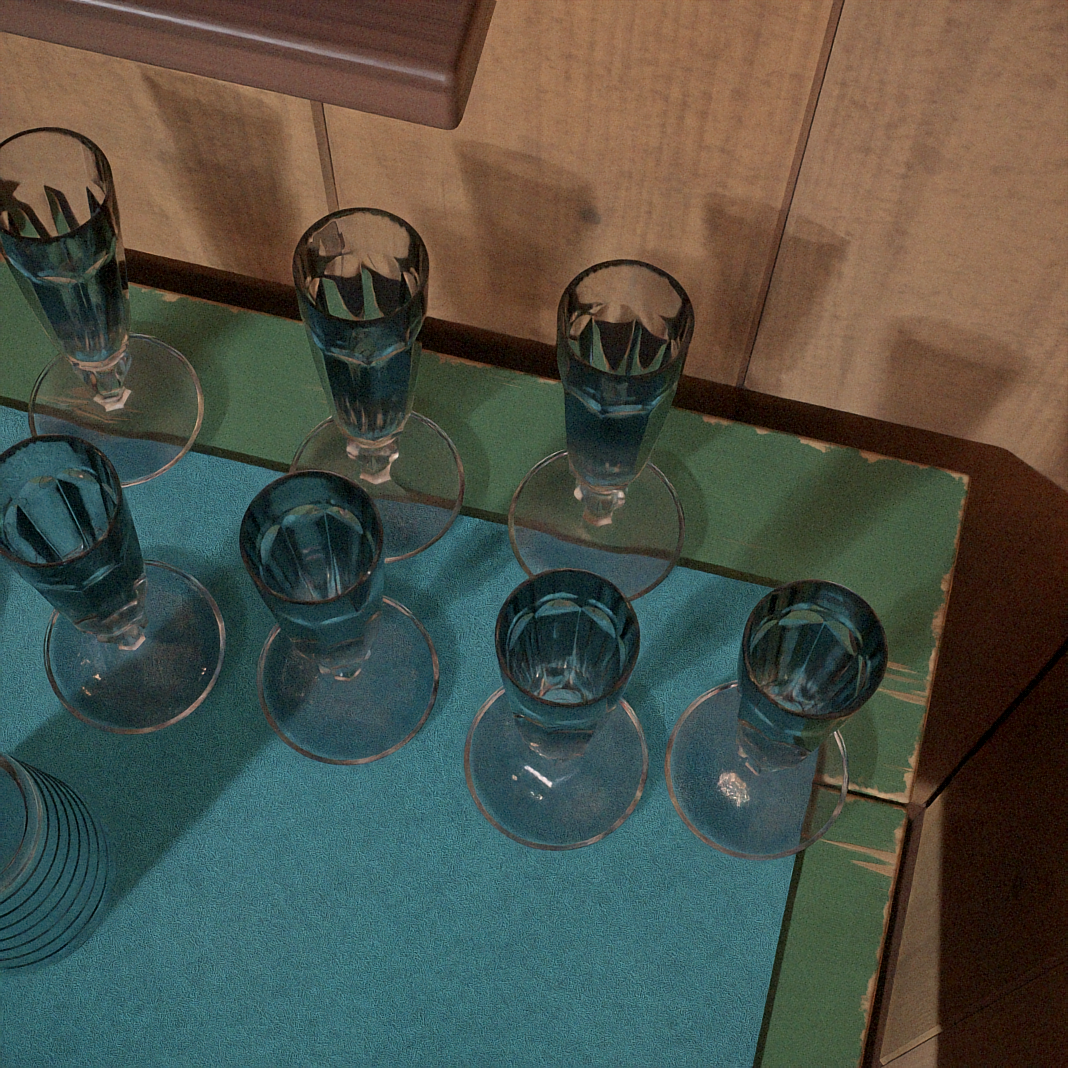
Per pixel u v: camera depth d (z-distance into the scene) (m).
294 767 0.862
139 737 0.865
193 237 0.931
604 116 0.753
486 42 0.727
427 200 0.846
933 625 0.889
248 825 0.854
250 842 0.852
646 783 0.861
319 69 0.431
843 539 0.901
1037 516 0.993
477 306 0.927
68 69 0.816
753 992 0.834
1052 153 0.706
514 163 0.801
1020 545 1.031
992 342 0.842
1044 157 0.709
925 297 0.820
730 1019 0.831
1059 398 0.873
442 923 0.842
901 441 0.951
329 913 0.843
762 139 0.742
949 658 1.215
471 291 0.914
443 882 0.847
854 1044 0.831
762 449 0.915
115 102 0.831
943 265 0.794
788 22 0.673
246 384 0.922
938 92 0.689
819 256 0.810
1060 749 1.100
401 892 0.846
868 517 0.905
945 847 1.402
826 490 0.909
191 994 0.831
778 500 0.907
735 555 0.898
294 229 0.899
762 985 0.835
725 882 0.848
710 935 0.841
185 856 0.850
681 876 0.849
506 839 0.853
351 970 0.835
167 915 0.842
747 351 0.907
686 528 0.902
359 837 0.853
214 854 0.850
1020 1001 1.054
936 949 1.342
